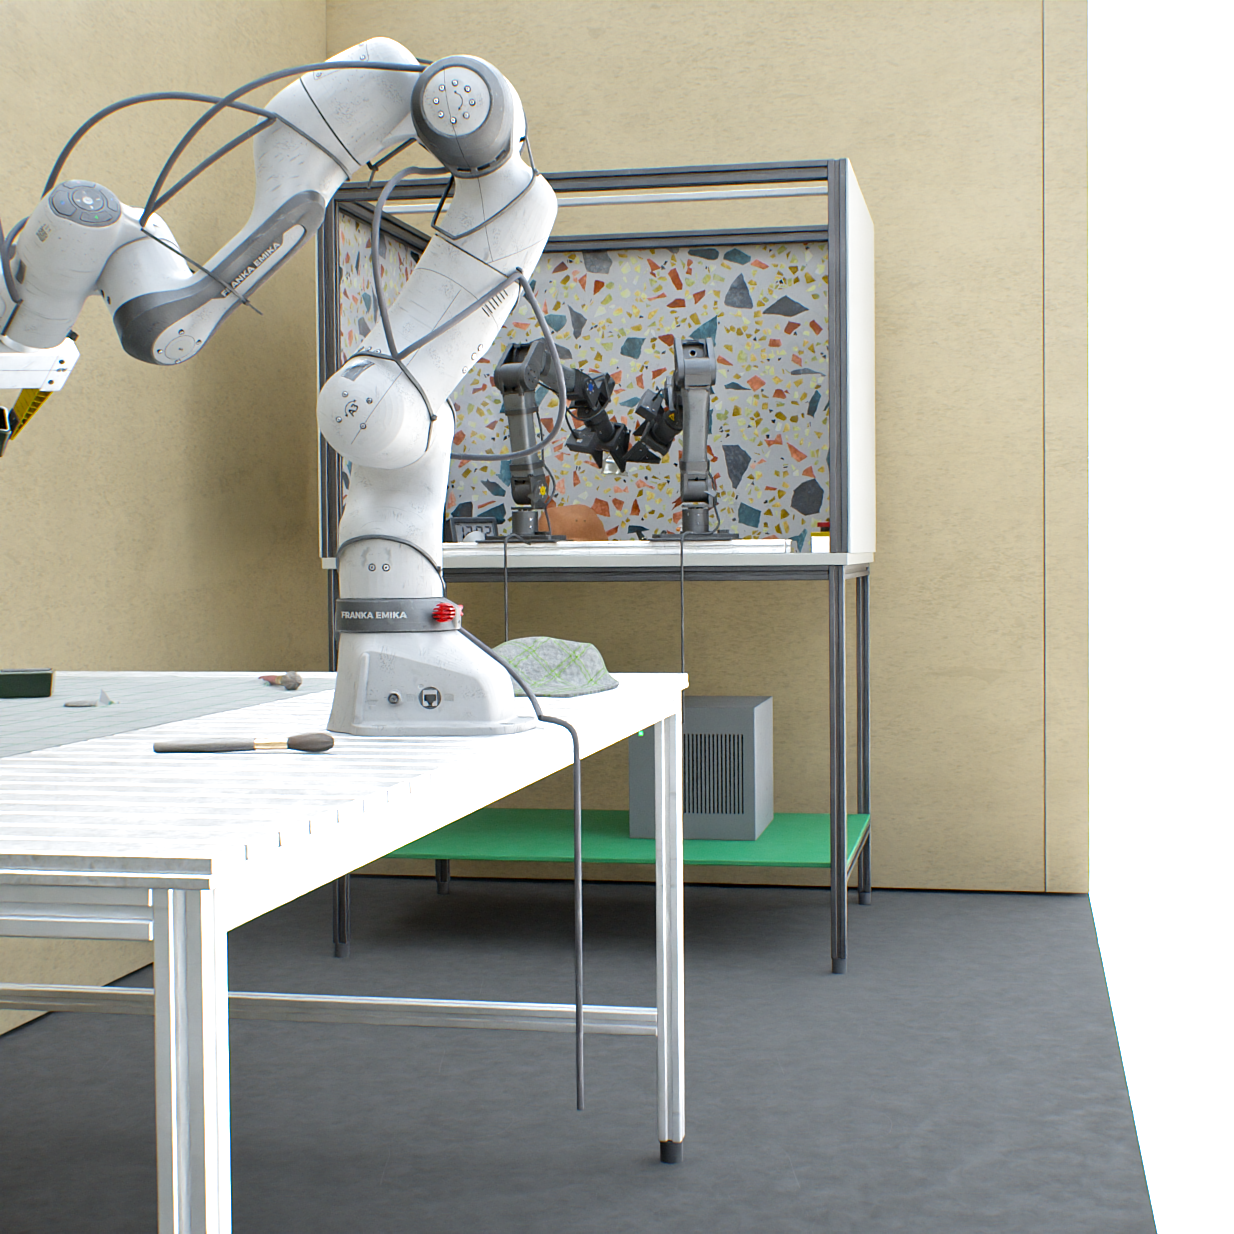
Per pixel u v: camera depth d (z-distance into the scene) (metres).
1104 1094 3.305
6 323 2.021
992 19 5.142
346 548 2.043
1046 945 4.548
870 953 4.476
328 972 4.327
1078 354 5.123
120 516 4.244
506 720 2.035
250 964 4.419
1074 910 4.983
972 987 4.120
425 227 5.477
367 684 2.015
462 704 2.012
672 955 2.943
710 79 5.300
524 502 4.449
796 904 5.104
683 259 5.162
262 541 5.040
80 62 4.069
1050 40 5.111
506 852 4.478
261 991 4.145
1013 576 5.179
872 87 5.212
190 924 1.220
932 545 5.219
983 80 5.152
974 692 5.210
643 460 4.722
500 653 2.597
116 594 4.225
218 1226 1.246
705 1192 2.820
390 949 4.572
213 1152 1.231
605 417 4.684
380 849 1.557
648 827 4.672
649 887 5.382
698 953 4.494
